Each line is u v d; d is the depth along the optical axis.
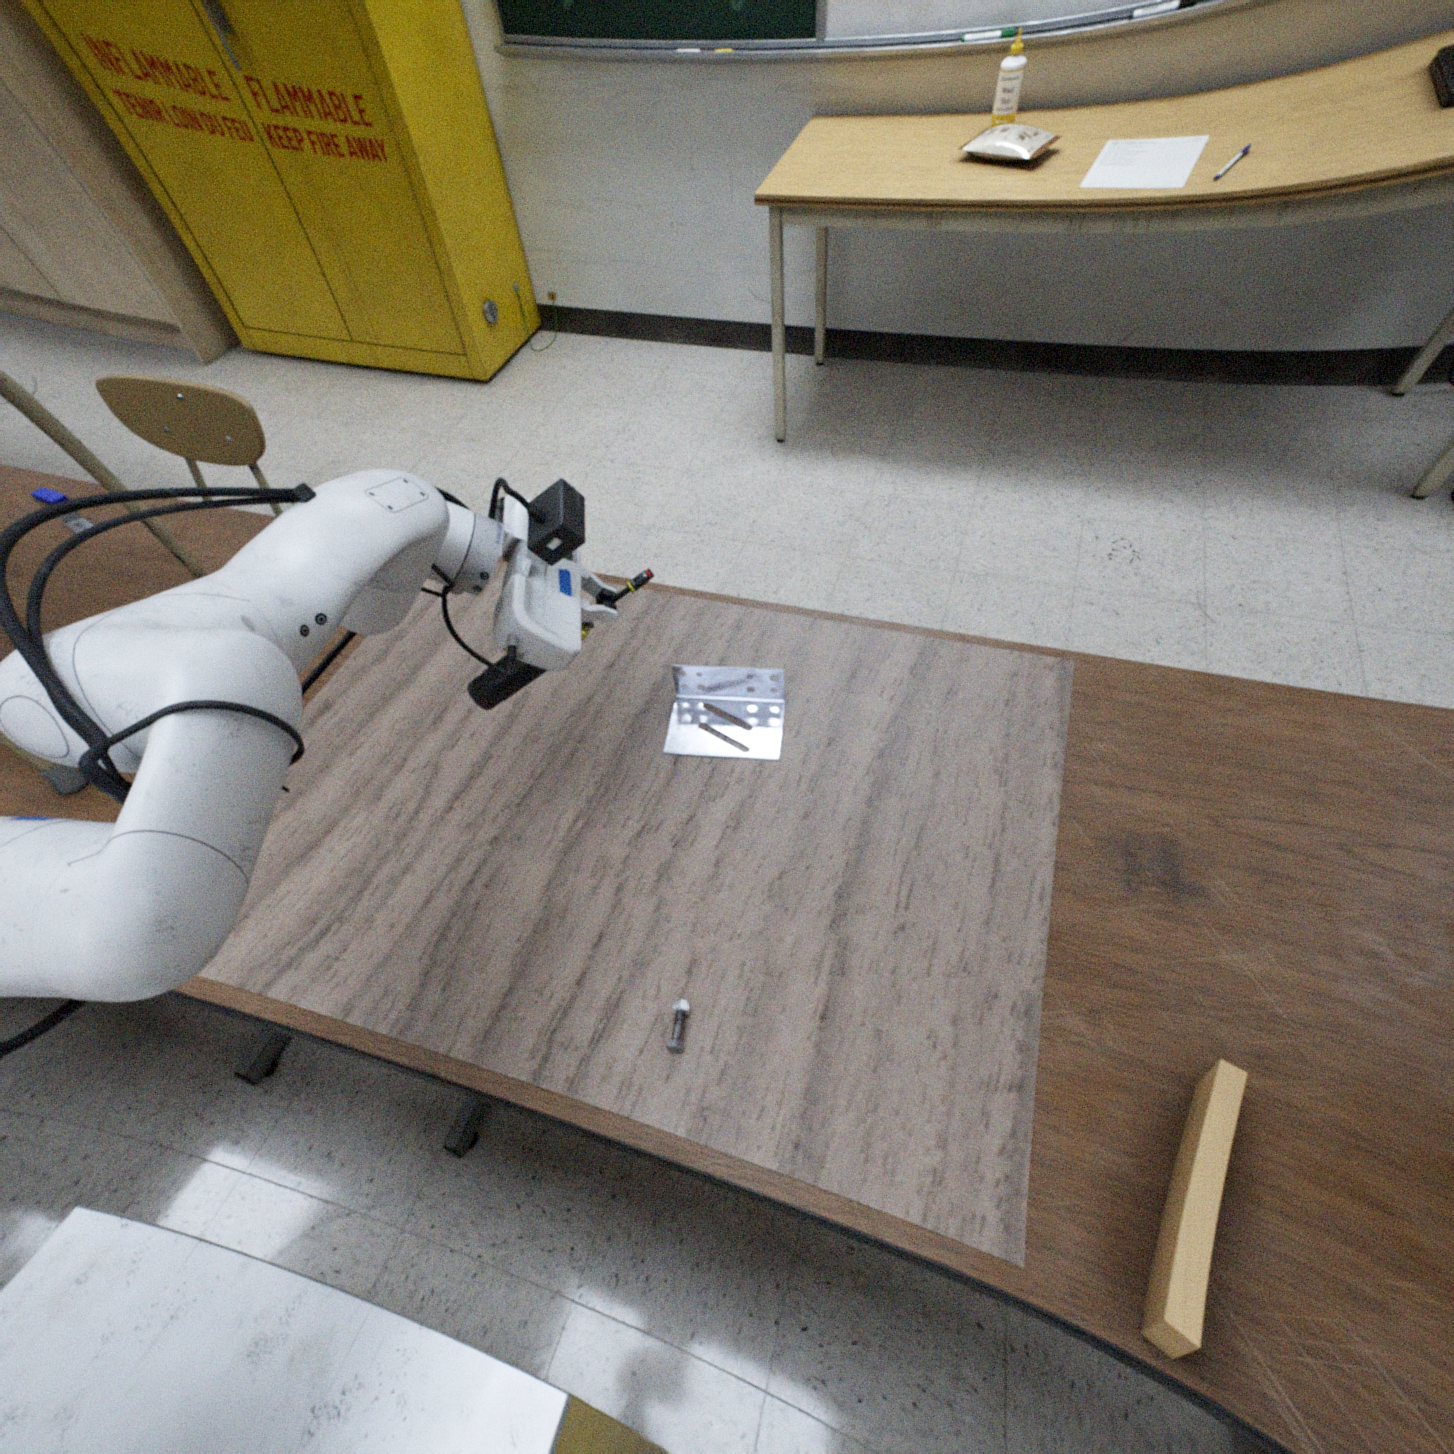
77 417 3.274
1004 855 0.956
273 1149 1.532
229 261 3.254
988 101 2.553
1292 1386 0.680
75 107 3.082
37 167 3.129
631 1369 1.297
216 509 1.522
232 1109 1.582
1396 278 2.606
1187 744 1.038
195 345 3.458
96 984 0.422
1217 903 0.905
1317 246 2.589
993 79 2.519
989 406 2.918
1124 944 0.882
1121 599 2.262
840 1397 1.263
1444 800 0.970
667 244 3.131
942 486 2.648
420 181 2.776
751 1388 1.274
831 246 2.955
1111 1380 1.267
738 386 3.141
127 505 1.190
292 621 0.591
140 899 0.424
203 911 0.452
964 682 1.128
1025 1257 0.720
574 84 2.868
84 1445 0.696
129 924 0.421
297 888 0.998
